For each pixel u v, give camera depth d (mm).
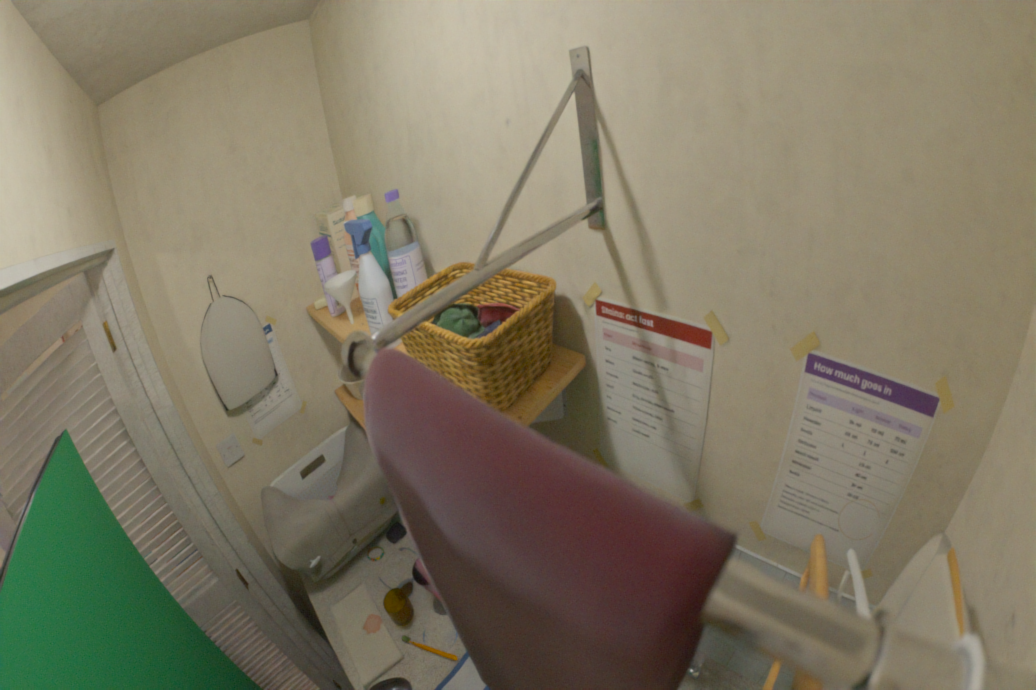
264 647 1062
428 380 238
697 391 547
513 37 537
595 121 502
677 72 392
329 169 1223
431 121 763
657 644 119
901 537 321
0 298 146
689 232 469
